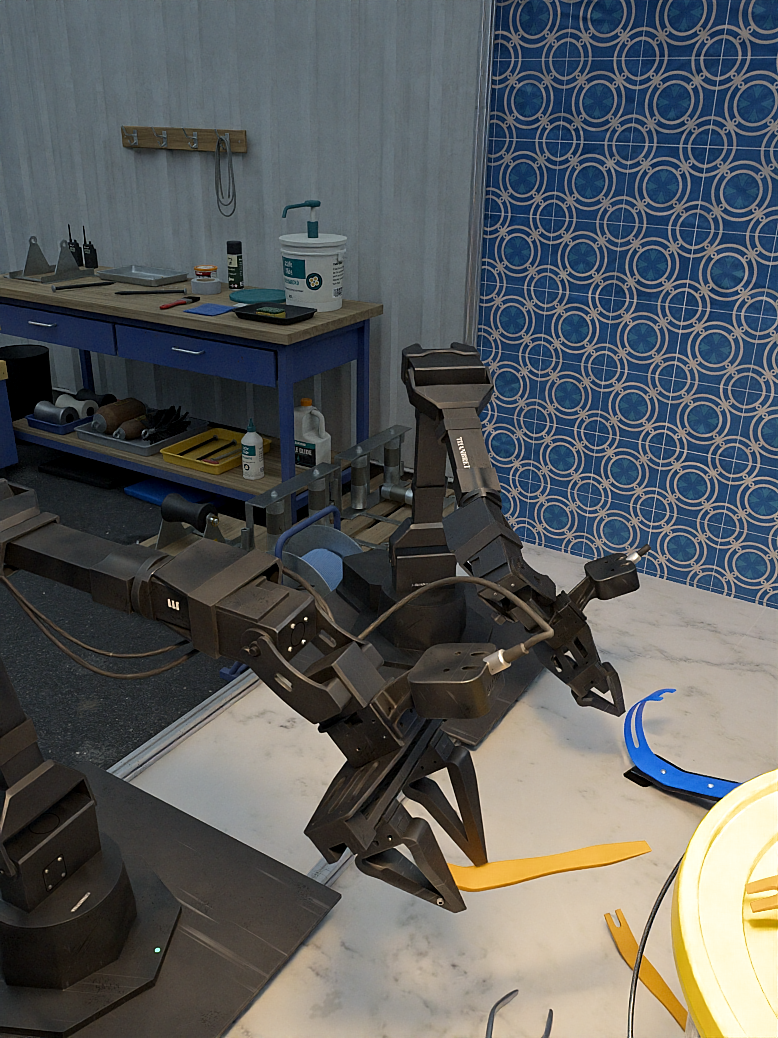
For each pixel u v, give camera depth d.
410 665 1.304
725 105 1.319
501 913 0.951
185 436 4.175
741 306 1.401
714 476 1.514
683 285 1.436
